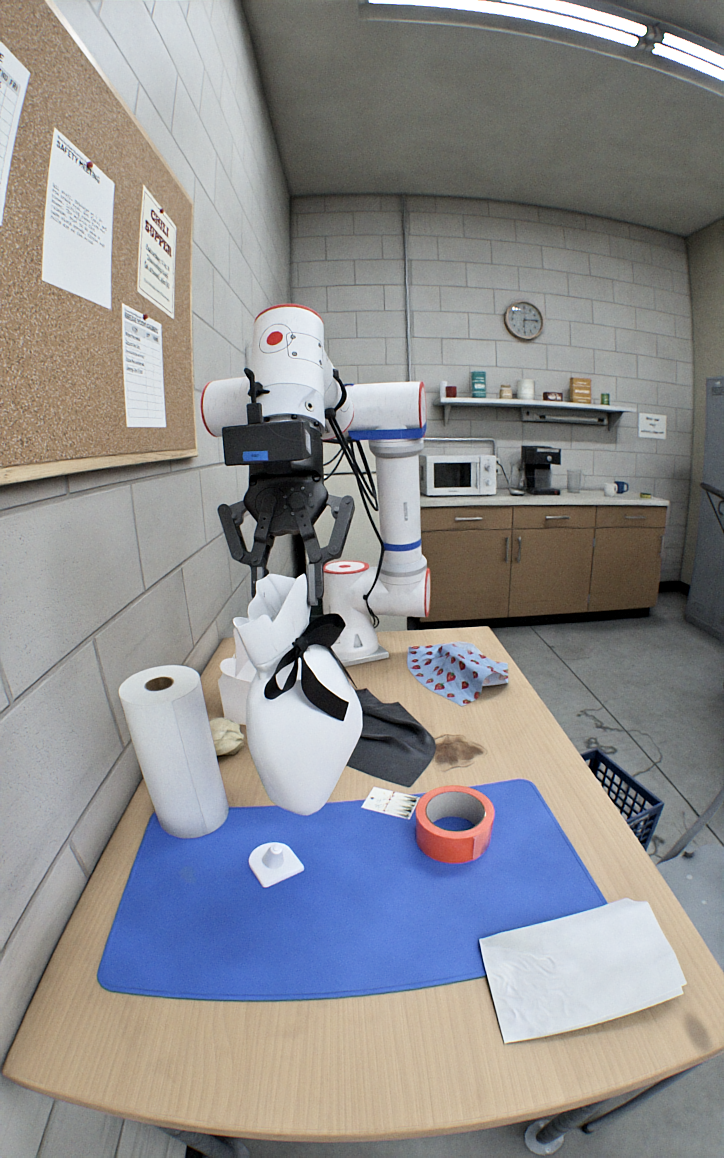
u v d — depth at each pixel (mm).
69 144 384
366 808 661
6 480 404
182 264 873
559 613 3153
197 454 1069
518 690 985
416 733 849
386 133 2034
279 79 1493
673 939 385
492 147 2134
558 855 543
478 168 2401
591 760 1448
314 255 2929
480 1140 528
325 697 452
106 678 644
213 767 605
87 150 428
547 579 3076
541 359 3223
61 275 450
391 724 883
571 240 2947
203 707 591
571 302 3098
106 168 489
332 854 573
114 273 586
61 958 370
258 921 463
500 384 3268
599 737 1930
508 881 512
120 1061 270
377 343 3146
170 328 847
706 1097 489
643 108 1496
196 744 570
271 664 407
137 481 782
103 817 573
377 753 796
